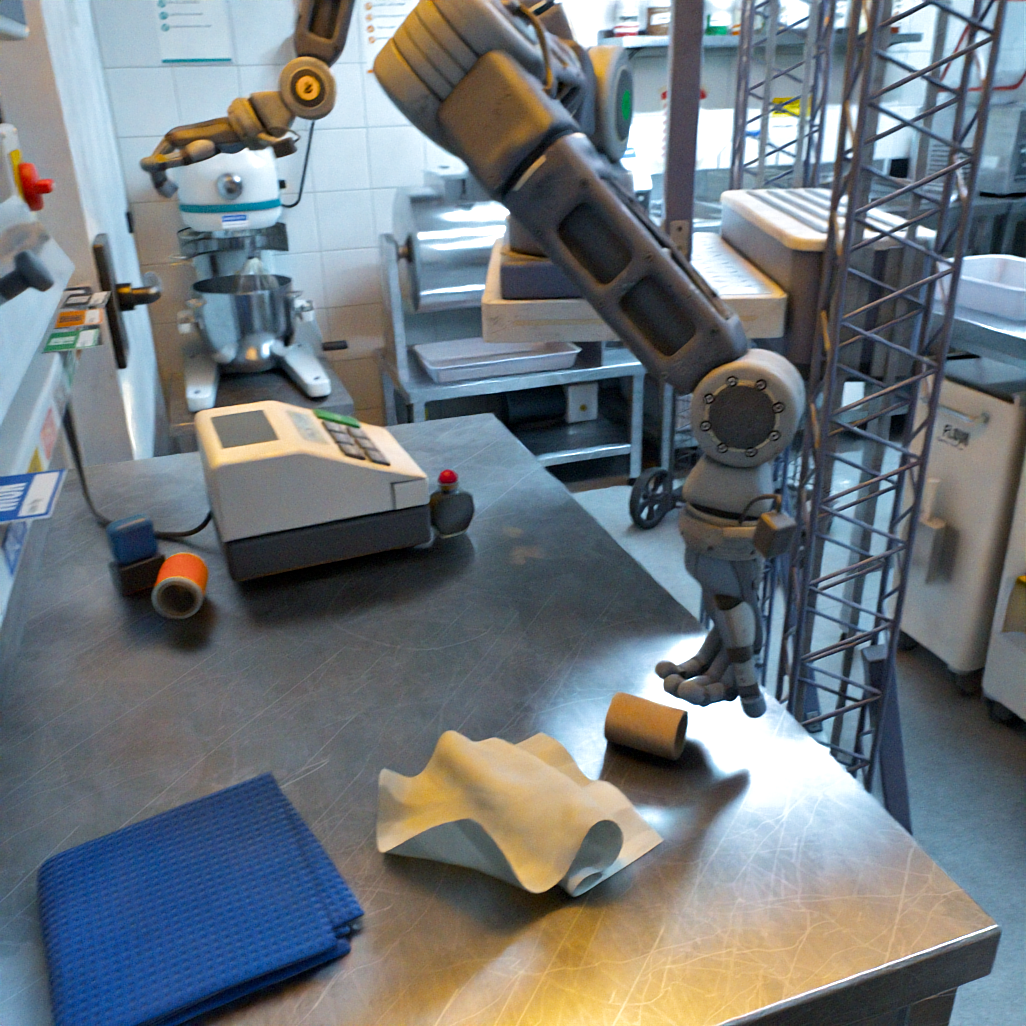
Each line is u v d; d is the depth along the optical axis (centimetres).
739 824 62.3
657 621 85.5
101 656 82.3
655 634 83.5
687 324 62.0
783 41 337.0
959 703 219.0
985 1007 148.4
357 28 308.9
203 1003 50.8
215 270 304.6
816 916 55.4
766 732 70.9
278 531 92.0
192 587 86.5
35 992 52.0
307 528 93.3
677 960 52.9
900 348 96.4
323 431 98.6
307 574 95.1
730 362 60.9
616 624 85.2
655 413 348.1
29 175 95.2
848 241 91.8
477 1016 50.0
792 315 102.8
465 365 303.9
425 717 73.5
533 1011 50.2
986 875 172.5
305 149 318.1
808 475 105.5
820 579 107.8
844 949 53.3
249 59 302.3
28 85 113.7
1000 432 190.7
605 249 62.3
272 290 282.9
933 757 202.2
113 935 53.9
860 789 65.0
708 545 64.9
